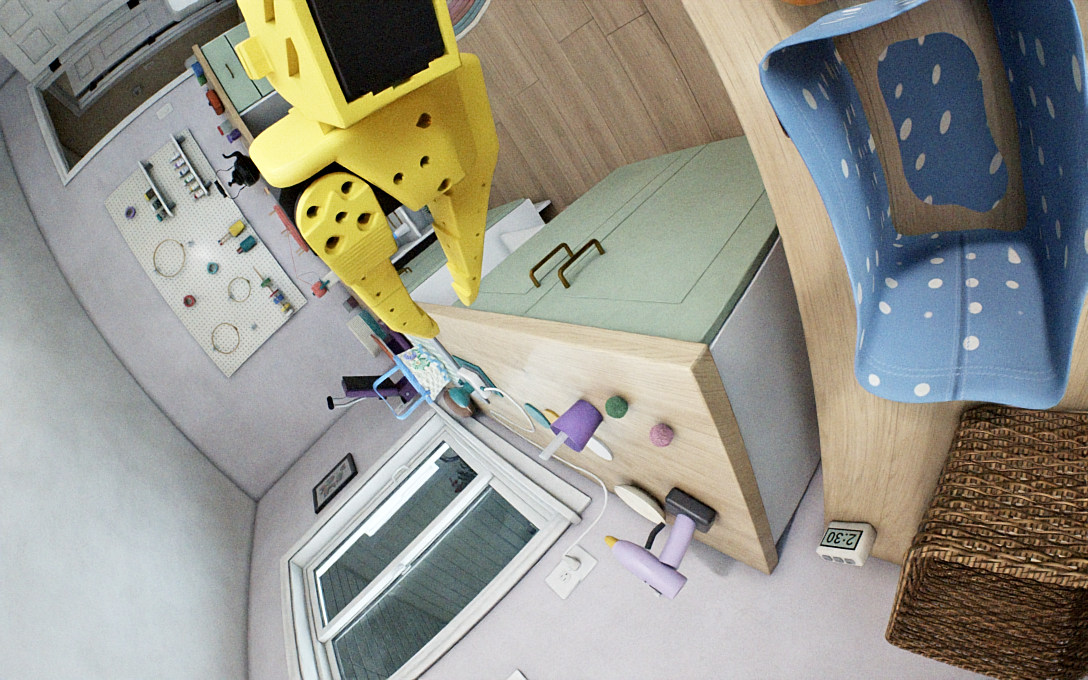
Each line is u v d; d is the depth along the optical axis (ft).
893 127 0.562
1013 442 0.542
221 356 6.655
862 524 1.483
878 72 0.510
